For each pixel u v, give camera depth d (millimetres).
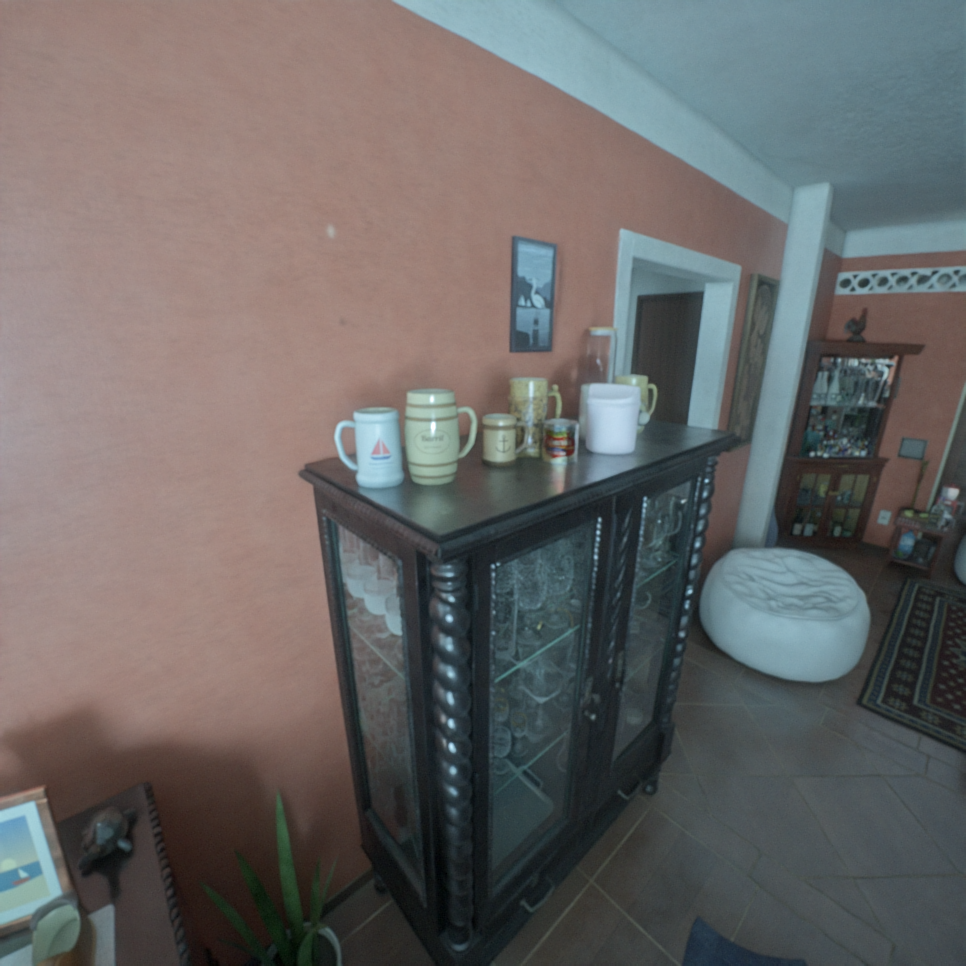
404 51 965
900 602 3175
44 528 753
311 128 884
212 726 1039
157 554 884
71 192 676
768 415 3061
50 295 690
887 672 2495
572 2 1196
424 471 864
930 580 3480
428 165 1072
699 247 2039
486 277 1270
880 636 2823
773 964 1285
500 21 1100
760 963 1289
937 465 3553
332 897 1435
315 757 1263
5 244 641
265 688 1110
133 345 781
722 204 2096
